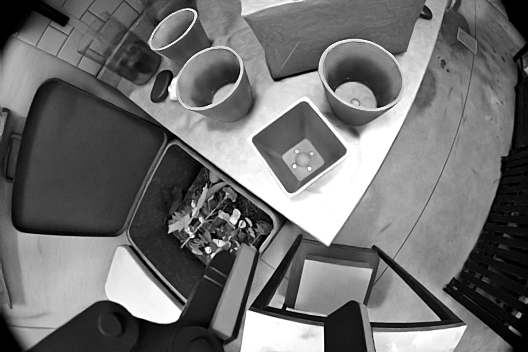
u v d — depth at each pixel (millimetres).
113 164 574
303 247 1037
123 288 701
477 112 926
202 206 843
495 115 868
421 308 953
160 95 383
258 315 323
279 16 196
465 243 913
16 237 305
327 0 174
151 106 408
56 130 351
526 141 592
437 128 1022
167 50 304
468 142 950
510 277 617
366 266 888
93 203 565
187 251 924
